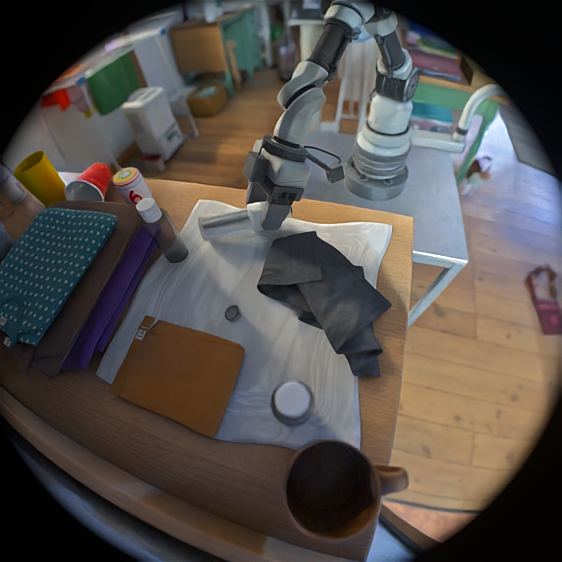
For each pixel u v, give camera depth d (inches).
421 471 37.27
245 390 13.02
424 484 36.27
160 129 75.29
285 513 10.27
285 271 15.70
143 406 12.66
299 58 123.17
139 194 18.96
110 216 15.57
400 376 12.73
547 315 46.76
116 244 15.31
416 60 41.19
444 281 26.76
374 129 23.32
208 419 11.92
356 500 9.33
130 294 16.19
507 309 48.84
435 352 46.34
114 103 53.74
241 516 10.32
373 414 11.98
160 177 79.38
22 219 22.08
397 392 12.36
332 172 16.26
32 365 12.27
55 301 12.74
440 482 36.07
